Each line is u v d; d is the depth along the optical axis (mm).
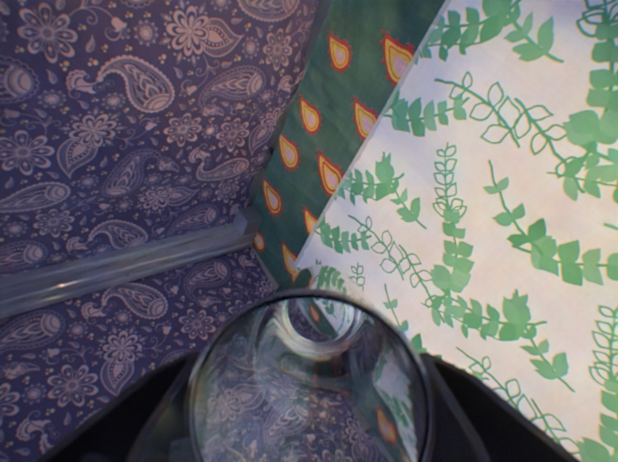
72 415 413
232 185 570
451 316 388
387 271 435
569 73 280
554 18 281
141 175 450
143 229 517
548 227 310
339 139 448
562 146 292
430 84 356
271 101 478
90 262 480
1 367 417
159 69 367
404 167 393
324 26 432
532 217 317
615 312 289
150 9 338
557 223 305
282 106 498
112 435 99
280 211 555
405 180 395
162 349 487
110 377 448
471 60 326
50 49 311
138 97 377
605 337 297
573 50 276
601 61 267
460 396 108
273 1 399
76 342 457
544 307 324
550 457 89
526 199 317
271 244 586
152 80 370
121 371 455
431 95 357
